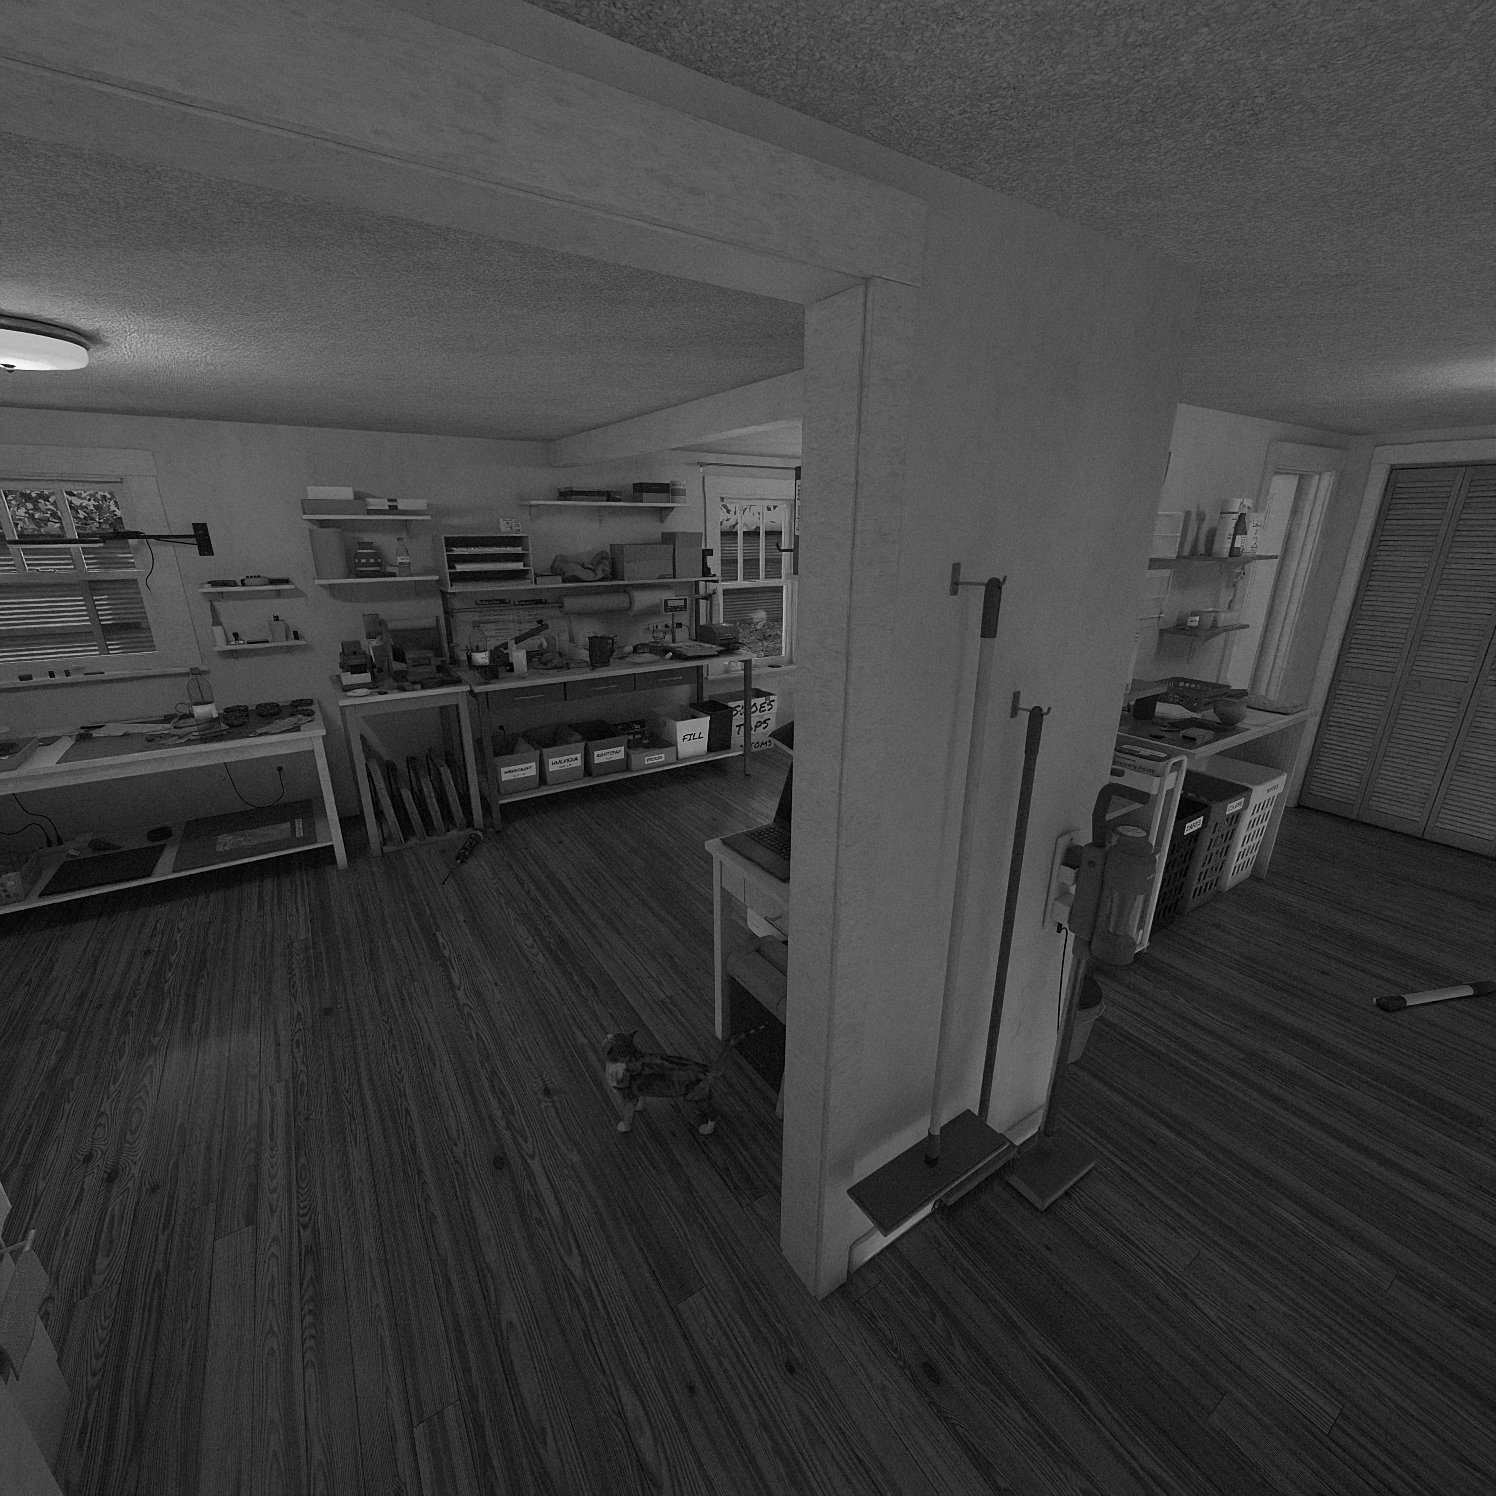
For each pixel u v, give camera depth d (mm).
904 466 1053
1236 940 2961
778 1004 2044
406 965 2778
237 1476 1288
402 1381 1432
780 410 2334
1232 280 1402
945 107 823
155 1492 1267
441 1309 1563
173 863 3245
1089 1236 1727
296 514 3651
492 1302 1577
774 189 823
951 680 1274
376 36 594
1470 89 786
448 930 3017
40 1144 1975
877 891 1321
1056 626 1412
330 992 2617
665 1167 1909
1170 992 2630
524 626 4467
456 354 2035
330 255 1284
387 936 2972
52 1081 2197
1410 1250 1696
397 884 3400
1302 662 4189
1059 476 1289
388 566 3856
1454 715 3698
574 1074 2231
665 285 1441
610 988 2644
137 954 2844
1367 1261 1671
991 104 817
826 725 1181
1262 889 3376
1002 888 1569
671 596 4684
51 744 3072
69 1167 1904
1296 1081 2211
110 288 1469
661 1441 1339
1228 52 726
